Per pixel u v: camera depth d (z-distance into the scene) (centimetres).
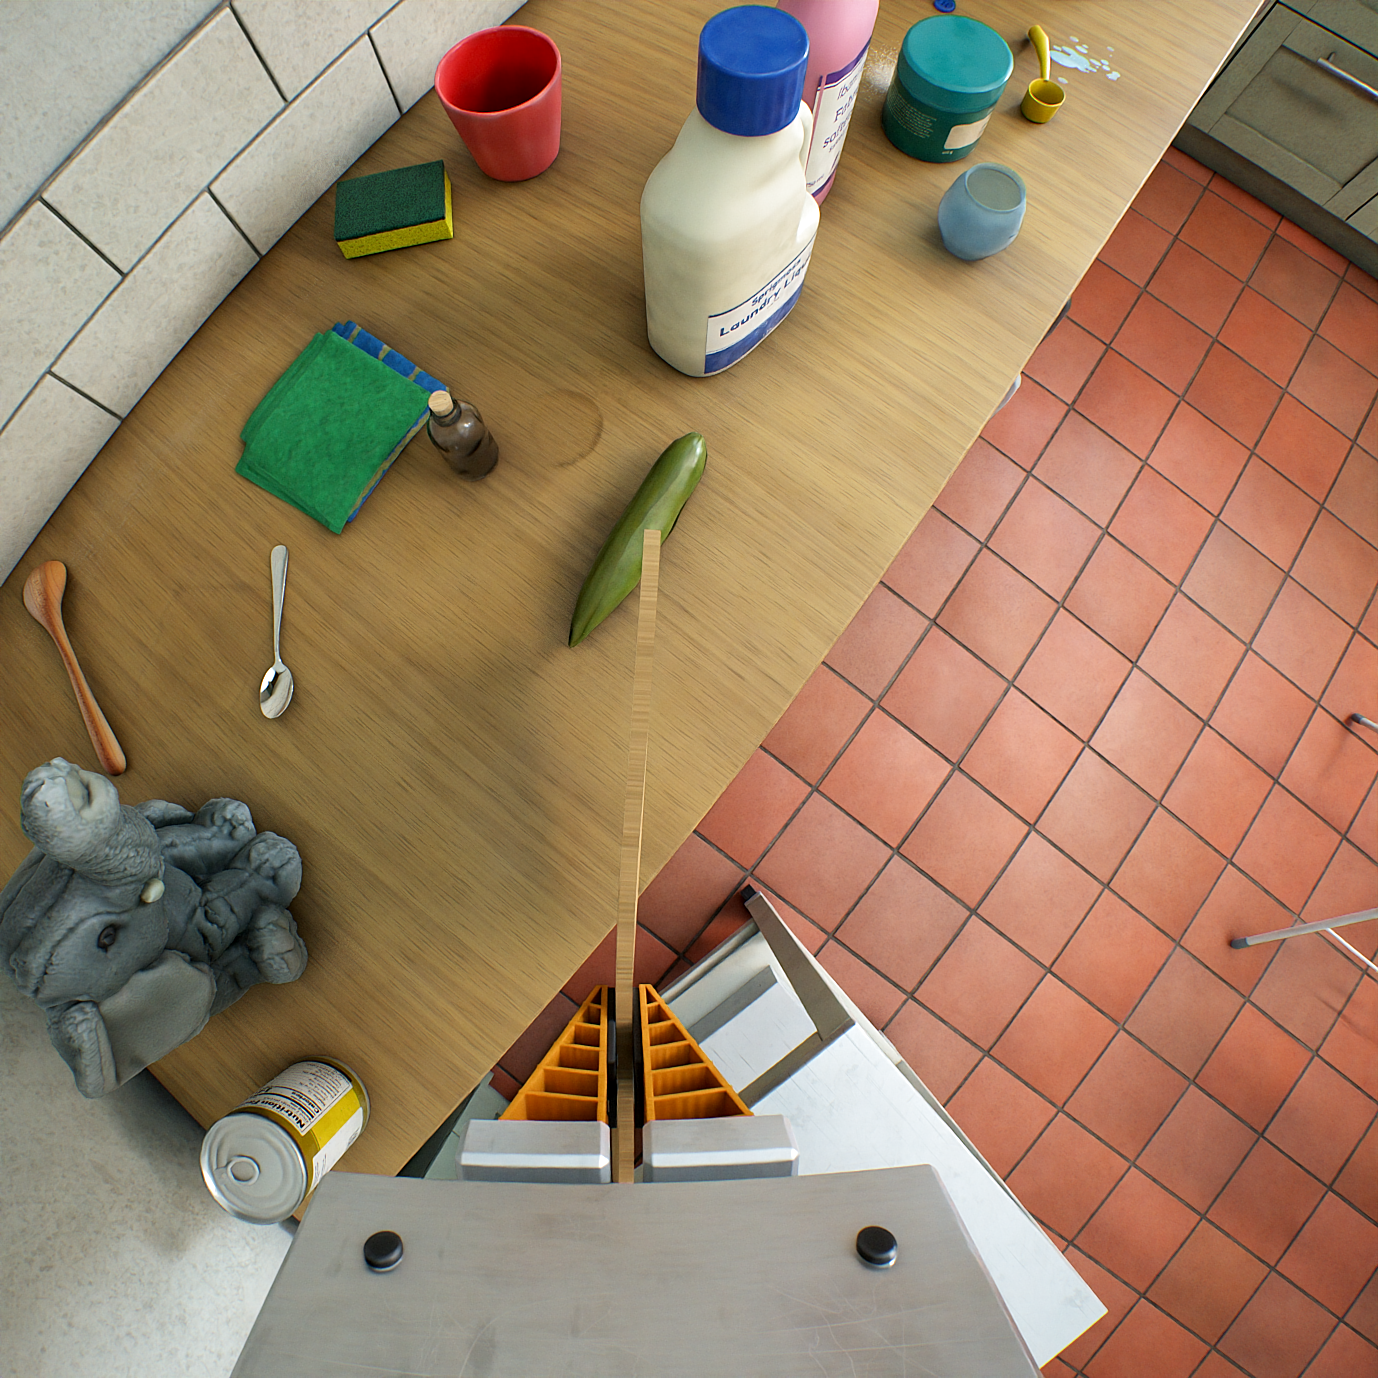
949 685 137.2
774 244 43.5
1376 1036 115.3
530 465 57.0
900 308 56.0
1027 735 133.9
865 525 53.5
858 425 54.8
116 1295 36.8
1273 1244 111.2
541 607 55.1
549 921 51.4
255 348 61.8
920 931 130.4
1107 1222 116.3
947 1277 8.8
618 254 59.4
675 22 63.5
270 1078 51.5
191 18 43.9
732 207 39.0
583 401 57.4
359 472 56.3
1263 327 141.0
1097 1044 122.5
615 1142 21.1
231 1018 52.5
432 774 54.0
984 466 143.1
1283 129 127.6
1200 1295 111.4
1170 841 127.1
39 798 28.4
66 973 33.5
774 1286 9.0
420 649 55.6
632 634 54.1
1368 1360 104.6
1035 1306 52.8
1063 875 128.7
